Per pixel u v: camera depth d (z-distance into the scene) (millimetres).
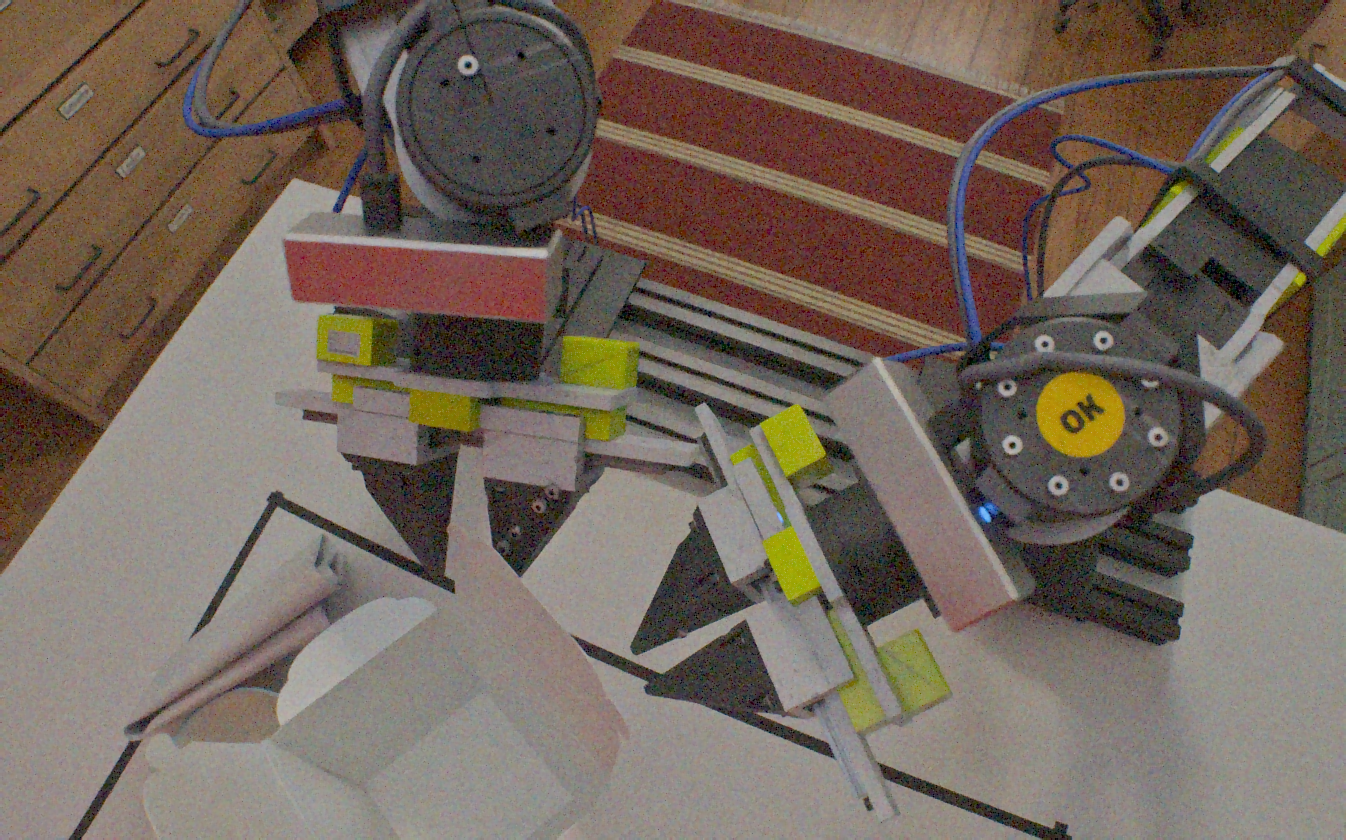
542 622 327
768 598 333
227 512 820
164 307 1726
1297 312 1796
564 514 337
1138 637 737
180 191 1654
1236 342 282
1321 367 1592
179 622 768
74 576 790
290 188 1020
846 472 828
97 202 1472
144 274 1641
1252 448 234
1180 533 747
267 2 2154
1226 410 218
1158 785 682
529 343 326
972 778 693
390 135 589
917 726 715
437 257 240
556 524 338
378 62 222
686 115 2085
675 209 1942
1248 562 771
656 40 2224
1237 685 718
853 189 1962
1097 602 720
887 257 1869
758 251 1881
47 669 746
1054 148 482
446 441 343
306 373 893
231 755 332
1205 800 674
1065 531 260
